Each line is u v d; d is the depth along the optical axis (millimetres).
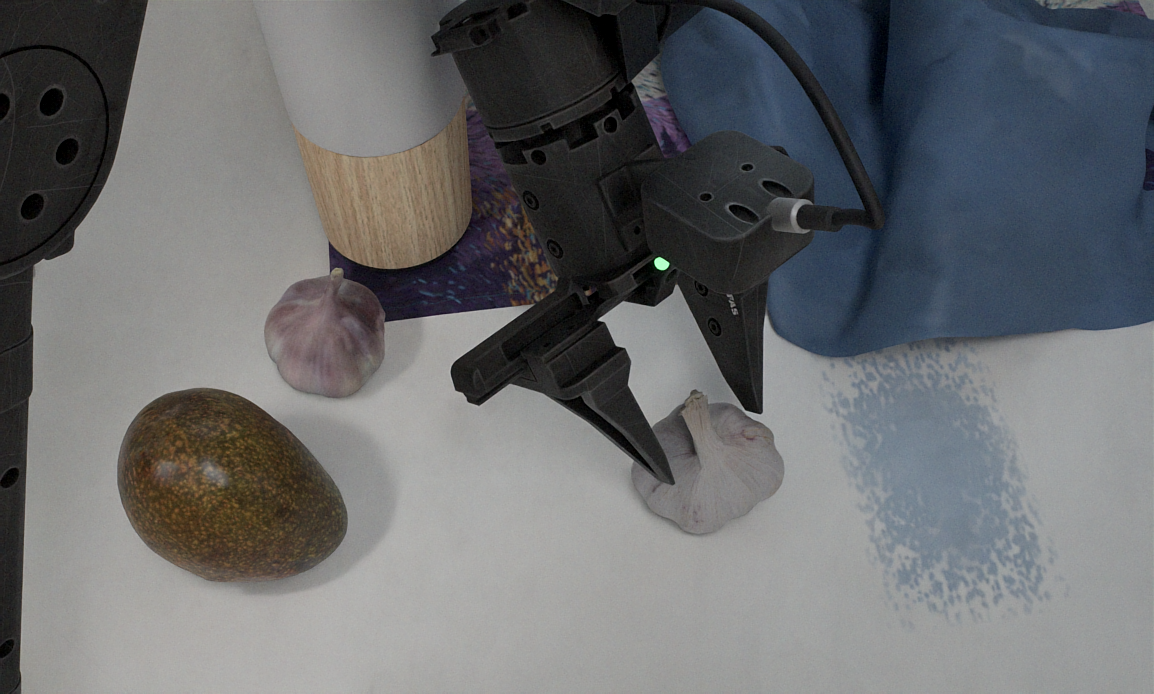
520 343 570
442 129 669
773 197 502
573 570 641
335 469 671
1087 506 655
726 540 648
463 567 642
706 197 509
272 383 699
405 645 622
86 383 700
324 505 617
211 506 583
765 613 628
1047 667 612
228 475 584
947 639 620
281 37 613
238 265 739
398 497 663
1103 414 682
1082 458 669
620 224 552
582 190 551
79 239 751
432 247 725
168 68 819
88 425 687
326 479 623
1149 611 626
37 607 635
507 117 544
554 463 671
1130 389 690
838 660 615
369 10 591
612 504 659
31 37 293
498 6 536
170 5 848
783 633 623
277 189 768
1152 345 704
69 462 676
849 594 632
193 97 806
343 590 637
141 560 647
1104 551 642
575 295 579
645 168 541
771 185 509
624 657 618
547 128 545
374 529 654
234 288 731
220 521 586
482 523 655
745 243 493
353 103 632
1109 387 690
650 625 626
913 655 616
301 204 762
